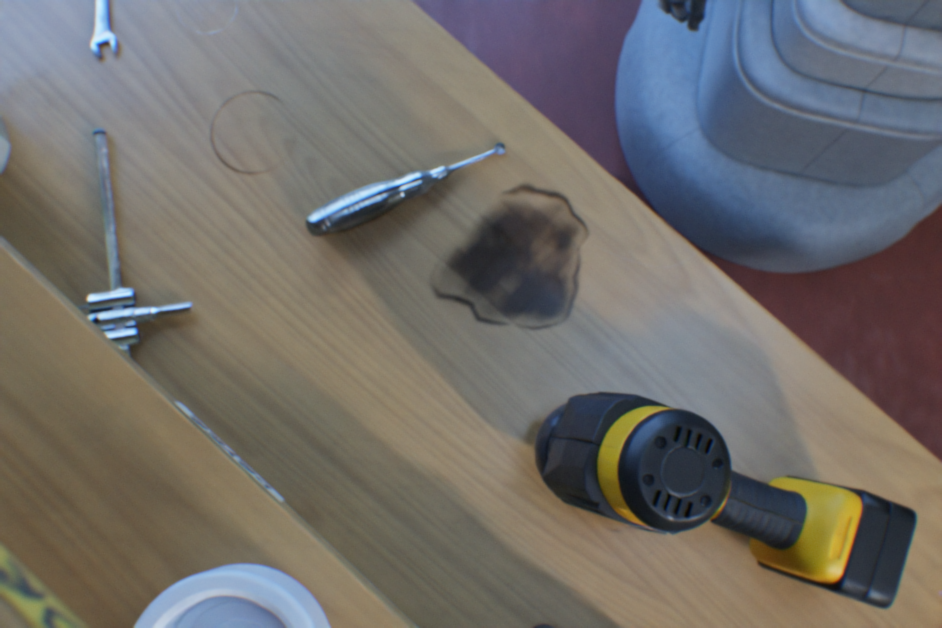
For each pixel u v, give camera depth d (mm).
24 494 525
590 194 983
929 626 933
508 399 956
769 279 1890
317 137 987
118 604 519
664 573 937
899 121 1460
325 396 955
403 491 944
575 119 1926
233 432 949
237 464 530
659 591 935
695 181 1738
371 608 520
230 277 968
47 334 536
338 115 990
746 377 961
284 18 1003
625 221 980
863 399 960
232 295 966
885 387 1866
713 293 972
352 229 976
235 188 980
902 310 1885
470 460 948
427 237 975
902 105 1461
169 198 978
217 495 526
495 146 982
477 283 969
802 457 952
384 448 949
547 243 975
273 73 995
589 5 1956
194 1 1004
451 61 999
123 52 996
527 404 956
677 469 736
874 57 1365
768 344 966
